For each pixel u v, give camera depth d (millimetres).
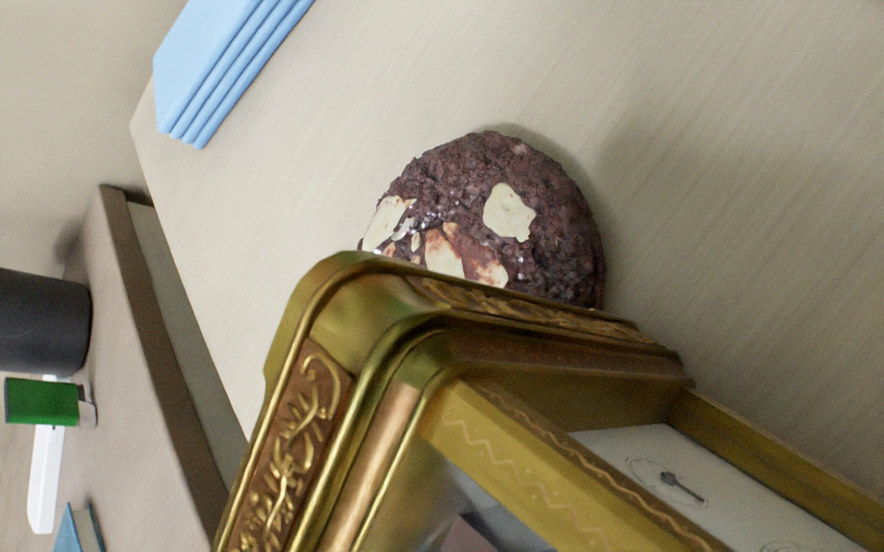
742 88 147
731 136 147
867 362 119
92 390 402
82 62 404
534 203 163
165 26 423
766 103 142
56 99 409
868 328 120
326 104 262
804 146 135
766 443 118
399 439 73
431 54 224
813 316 129
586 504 59
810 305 129
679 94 158
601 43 177
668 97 160
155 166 382
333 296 81
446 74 217
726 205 146
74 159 445
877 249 121
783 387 131
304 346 81
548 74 188
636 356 119
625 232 163
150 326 376
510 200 166
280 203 272
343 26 265
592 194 171
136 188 493
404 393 73
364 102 245
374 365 73
